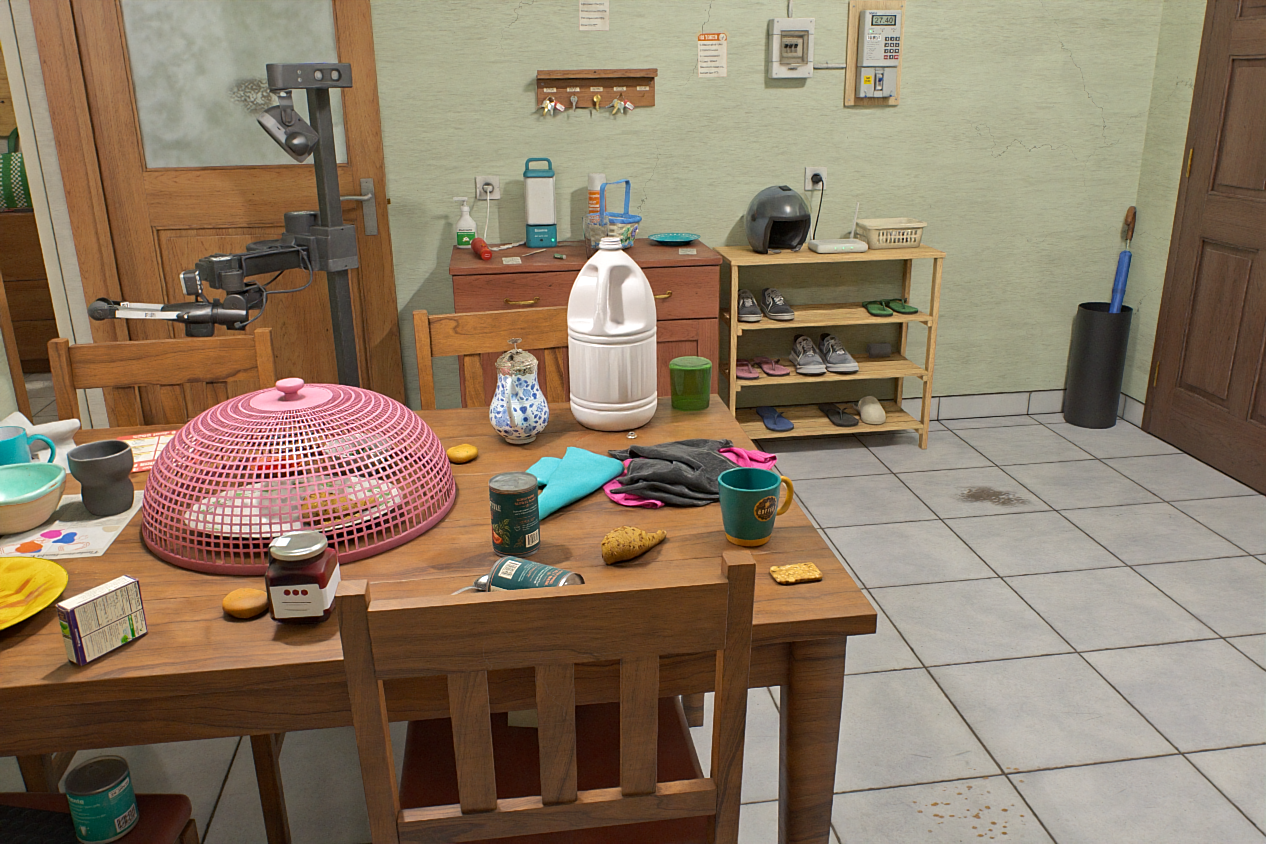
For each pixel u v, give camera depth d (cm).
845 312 374.0
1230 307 346.3
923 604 270.7
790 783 131.5
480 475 164.6
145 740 118.1
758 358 387.7
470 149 353.5
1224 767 205.1
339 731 221.3
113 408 356.1
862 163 374.6
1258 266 331.4
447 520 148.1
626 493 153.0
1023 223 391.1
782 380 364.5
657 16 348.0
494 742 143.9
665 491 153.1
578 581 119.7
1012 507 329.9
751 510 135.3
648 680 105.5
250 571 132.0
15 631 119.3
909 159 376.6
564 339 223.0
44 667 111.8
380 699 102.6
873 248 364.7
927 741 215.1
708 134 363.3
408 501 154.9
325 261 222.6
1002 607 268.4
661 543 139.7
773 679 127.7
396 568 133.7
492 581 119.4
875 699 229.9
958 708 226.0
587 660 102.7
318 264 224.0
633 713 107.2
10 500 140.0
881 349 388.8
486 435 183.0
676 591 100.3
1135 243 396.6
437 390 379.8
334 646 115.4
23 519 142.7
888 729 219.3
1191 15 356.6
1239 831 187.6
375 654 98.6
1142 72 378.3
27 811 130.7
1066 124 380.7
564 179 361.4
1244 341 339.8
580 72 343.3
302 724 120.3
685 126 361.3
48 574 128.4
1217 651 246.3
